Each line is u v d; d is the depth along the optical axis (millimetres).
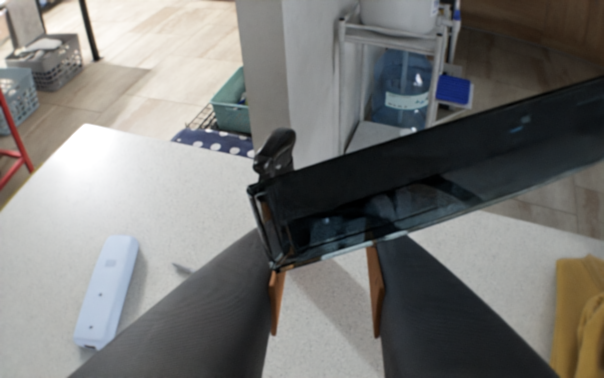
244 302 77
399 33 1291
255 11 1016
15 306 584
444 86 1508
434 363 59
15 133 1711
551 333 507
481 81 2391
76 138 885
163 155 821
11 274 629
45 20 3796
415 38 1342
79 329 534
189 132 1958
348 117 1829
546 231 635
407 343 66
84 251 662
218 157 807
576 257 591
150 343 64
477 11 2761
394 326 72
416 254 95
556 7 2446
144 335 66
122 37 3124
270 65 1106
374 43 1348
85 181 783
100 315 551
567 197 1705
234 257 95
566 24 2488
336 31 1417
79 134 895
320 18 1244
